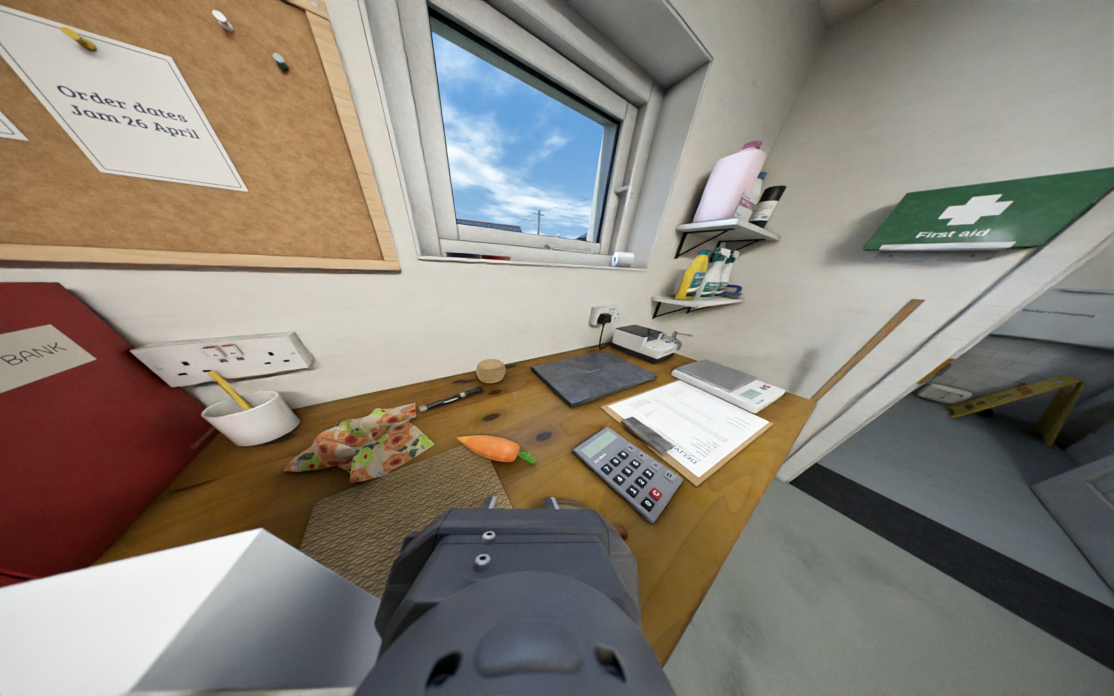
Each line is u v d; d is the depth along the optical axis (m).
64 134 0.218
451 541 0.100
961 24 0.575
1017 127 0.552
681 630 0.197
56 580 0.052
